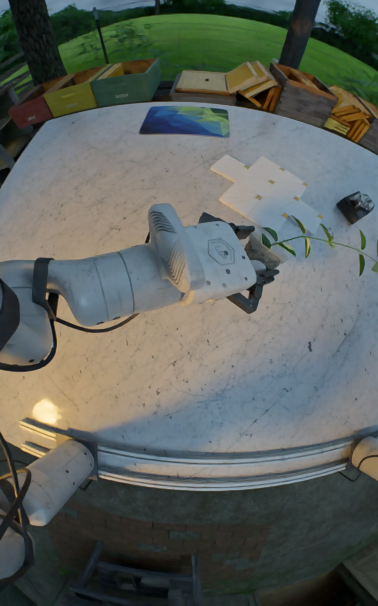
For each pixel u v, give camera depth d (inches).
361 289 18.00
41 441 14.39
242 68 34.86
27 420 14.61
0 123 38.04
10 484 5.69
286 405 15.69
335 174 21.50
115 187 19.89
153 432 15.14
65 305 17.17
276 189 19.73
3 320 3.94
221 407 15.68
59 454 10.96
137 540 32.37
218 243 9.87
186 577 22.93
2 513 3.81
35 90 34.93
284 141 22.43
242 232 12.10
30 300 5.95
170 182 20.03
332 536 30.15
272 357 16.55
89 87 33.58
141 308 8.12
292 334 16.96
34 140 22.89
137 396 15.76
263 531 33.31
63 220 19.03
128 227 18.80
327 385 16.01
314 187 20.61
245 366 16.39
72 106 38.86
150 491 36.73
